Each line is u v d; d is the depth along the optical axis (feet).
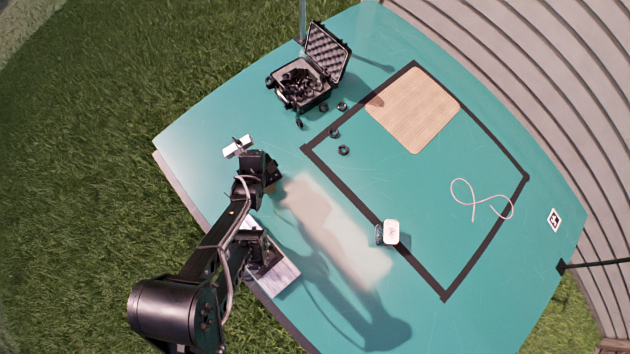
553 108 3.343
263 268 2.481
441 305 2.597
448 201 2.921
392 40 3.590
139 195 5.325
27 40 7.409
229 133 3.113
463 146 3.122
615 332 3.547
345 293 2.640
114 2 7.391
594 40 1.936
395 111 3.217
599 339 4.128
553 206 2.918
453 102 3.291
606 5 1.406
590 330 4.252
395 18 3.747
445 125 3.198
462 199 2.930
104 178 5.422
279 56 3.451
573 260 4.558
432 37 4.653
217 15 6.705
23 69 6.764
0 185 5.177
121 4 7.397
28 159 5.561
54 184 5.333
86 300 4.539
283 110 3.205
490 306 2.576
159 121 5.819
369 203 2.904
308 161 3.026
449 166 3.042
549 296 2.571
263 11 6.895
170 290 0.810
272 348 4.555
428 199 2.925
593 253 3.866
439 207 2.900
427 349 2.462
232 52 6.414
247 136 2.310
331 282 2.671
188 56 6.403
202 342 0.793
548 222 2.854
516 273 2.676
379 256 2.748
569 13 2.043
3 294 4.140
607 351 3.680
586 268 4.228
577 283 4.688
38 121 5.944
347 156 3.050
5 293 4.320
